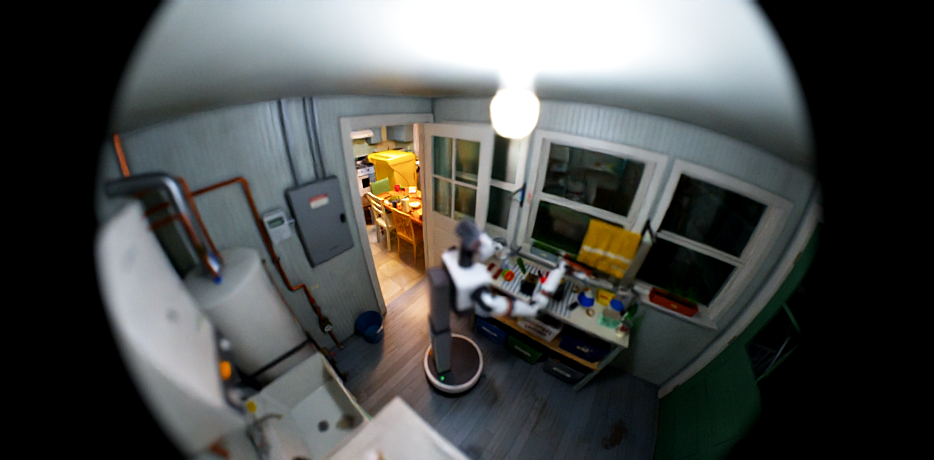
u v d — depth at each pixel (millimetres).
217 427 250
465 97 1694
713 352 869
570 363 1722
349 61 461
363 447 597
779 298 469
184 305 360
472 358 1617
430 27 289
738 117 333
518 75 344
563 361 1760
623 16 165
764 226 643
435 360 1441
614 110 1067
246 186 913
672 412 946
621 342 1073
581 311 1338
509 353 1886
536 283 1518
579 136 1256
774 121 203
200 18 96
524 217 1750
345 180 1492
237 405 339
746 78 145
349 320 1894
